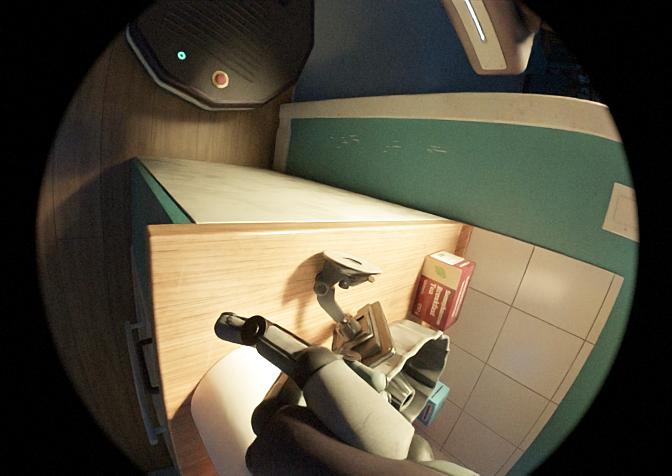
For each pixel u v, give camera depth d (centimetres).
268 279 27.4
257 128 109.0
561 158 44.5
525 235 50.4
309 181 91.9
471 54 33.2
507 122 50.0
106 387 97.2
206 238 21.7
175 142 90.4
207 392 24.3
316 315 34.5
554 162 45.4
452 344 62.2
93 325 88.7
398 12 135.8
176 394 24.2
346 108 82.9
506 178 52.3
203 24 63.2
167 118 85.9
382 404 9.7
